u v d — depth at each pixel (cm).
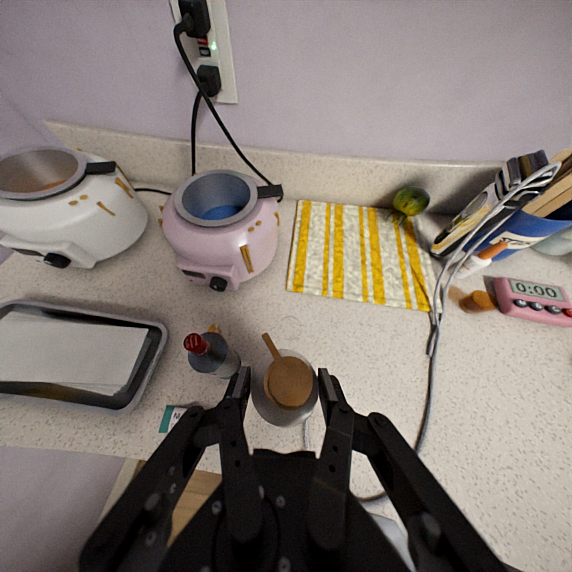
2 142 42.0
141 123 40.5
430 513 8.3
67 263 34.1
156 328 32.1
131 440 26.9
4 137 42.2
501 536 23.8
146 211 43.3
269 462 9.8
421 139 35.6
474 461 26.2
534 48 27.7
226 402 13.0
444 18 26.2
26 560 60.6
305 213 45.1
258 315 34.5
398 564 7.3
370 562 7.2
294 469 9.6
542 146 35.3
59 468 61.9
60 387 29.5
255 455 10.2
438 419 27.9
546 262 39.3
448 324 33.8
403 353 31.7
